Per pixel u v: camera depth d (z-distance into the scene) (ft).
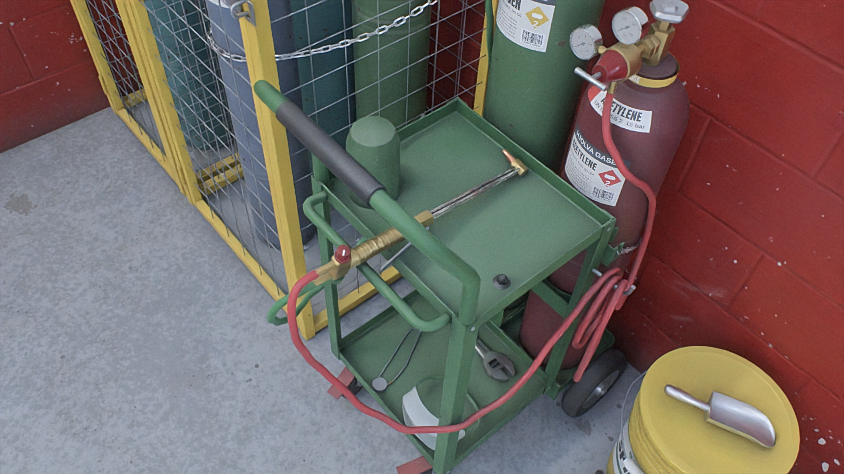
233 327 6.281
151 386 5.898
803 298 4.398
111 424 5.679
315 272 3.461
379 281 3.636
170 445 5.585
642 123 3.695
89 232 6.904
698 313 5.195
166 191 7.273
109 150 7.619
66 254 6.728
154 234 6.914
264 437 5.651
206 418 5.736
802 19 3.565
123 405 5.784
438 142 4.436
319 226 3.872
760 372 4.779
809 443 4.964
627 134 3.739
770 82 3.866
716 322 5.095
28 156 7.524
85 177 7.360
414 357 5.591
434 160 4.334
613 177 3.972
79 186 7.278
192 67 6.758
